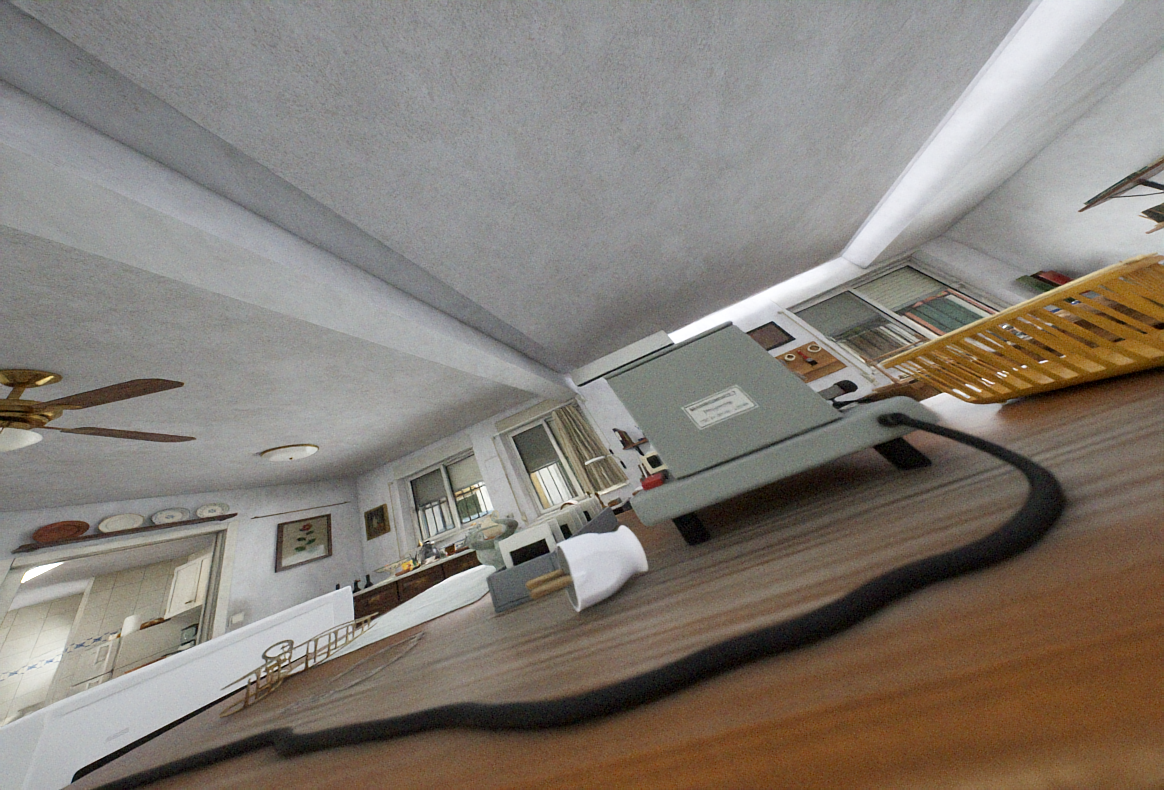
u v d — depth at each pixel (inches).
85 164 23.94
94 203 24.63
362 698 5.96
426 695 5.06
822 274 113.06
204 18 22.31
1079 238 79.31
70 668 118.39
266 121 28.10
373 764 3.80
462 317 67.43
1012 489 4.33
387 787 3.32
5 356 40.42
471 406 115.58
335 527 124.69
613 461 107.07
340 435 97.99
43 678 132.50
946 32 44.13
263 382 62.70
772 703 2.54
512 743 3.24
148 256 29.17
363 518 133.97
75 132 24.97
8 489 64.57
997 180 81.21
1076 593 2.46
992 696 2.00
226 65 24.51
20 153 21.13
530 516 110.42
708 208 59.92
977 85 59.08
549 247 54.37
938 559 3.21
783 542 5.54
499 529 102.70
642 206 53.43
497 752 3.20
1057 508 3.41
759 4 33.31
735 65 38.05
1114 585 2.41
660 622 4.47
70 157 23.37
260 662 16.69
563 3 28.03
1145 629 2.03
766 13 34.28
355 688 6.65
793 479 9.95
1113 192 65.32
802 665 2.80
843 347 102.69
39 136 22.56
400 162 34.72
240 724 7.25
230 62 24.45
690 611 4.45
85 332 41.28
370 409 89.41
